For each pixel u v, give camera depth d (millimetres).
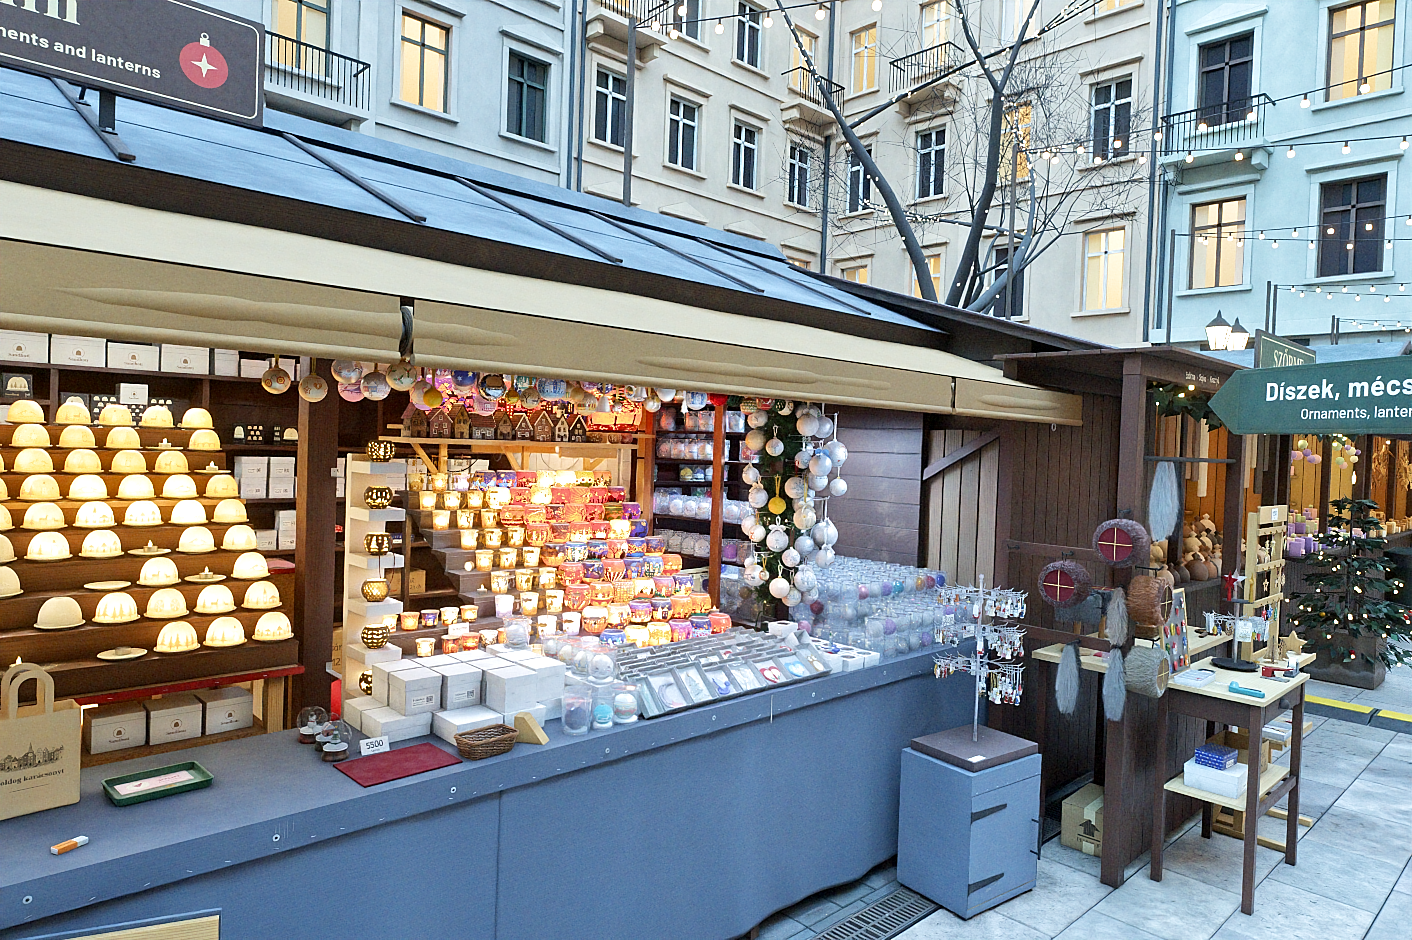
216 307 1584
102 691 2384
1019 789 3488
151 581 2670
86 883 1739
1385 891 3681
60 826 1902
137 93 2339
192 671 2532
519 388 3199
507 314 1996
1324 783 4904
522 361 2028
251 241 2101
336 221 2489
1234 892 3629
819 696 3306
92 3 2264
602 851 2639
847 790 3461
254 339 1629
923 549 4728
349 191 2789
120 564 2701
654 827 2781
